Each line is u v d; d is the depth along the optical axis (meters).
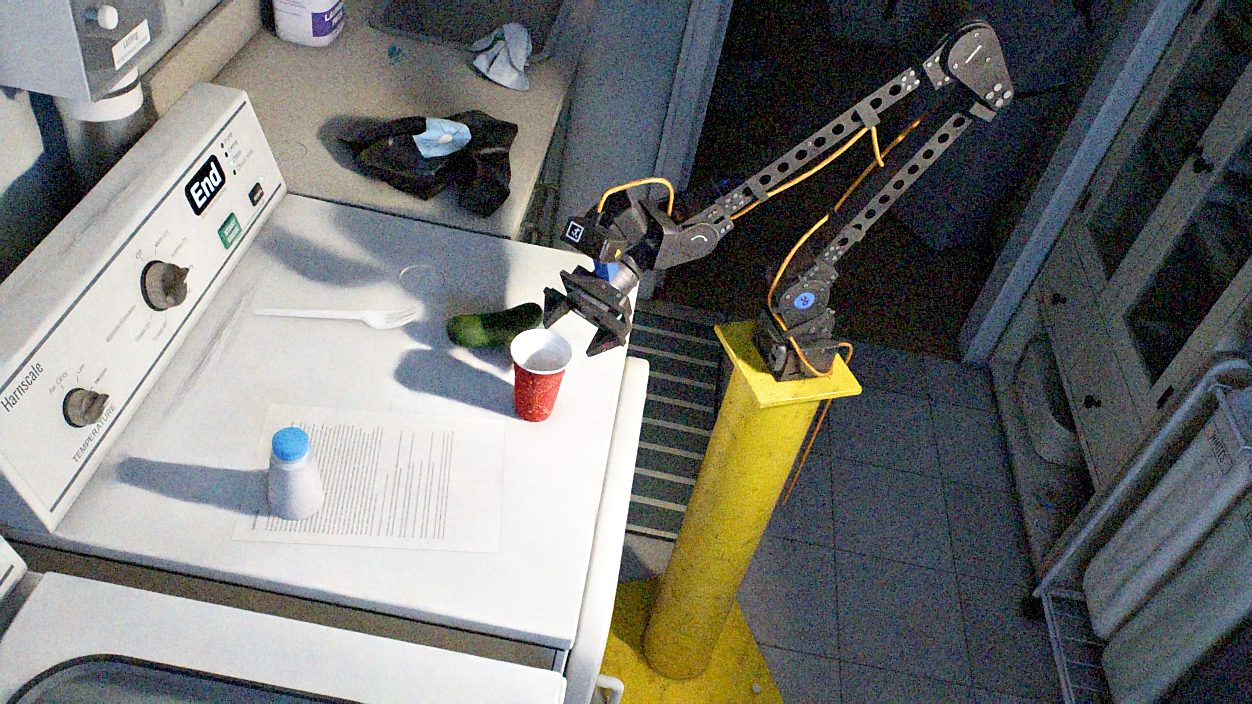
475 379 1.347
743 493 1.656
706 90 2.568
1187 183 2.069
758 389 1.472
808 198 3.552
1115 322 2.247
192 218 1.326
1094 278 2.389
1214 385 1.792
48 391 1.068
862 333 3.041
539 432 1.297
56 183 1.403
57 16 1.149
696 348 2.857
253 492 1.154
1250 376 1.896
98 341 1.145
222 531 1.111
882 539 2.459
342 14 1.965
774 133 3.855
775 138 3.828
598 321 1.313
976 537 2.515
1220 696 1.657
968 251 3.474
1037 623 2.351
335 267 1.466
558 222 2.849
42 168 1.362
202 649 0.976
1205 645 1.744
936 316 3.167
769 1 3.638
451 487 1.207
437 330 1.405
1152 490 1.967
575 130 2.644
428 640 1.124
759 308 3.046
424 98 1.854
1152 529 1.946
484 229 1.593
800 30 3.943
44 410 1.061
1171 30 2.285
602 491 1.366
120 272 1.185
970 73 1.187
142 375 1.218
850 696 2.127
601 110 2.595
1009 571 2.452
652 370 2.758
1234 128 1.943
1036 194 2.713
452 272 1.502
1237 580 1.673
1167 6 2.250
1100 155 2.512
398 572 1.110
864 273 3.274
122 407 1.181
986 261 3.447
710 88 2.563
